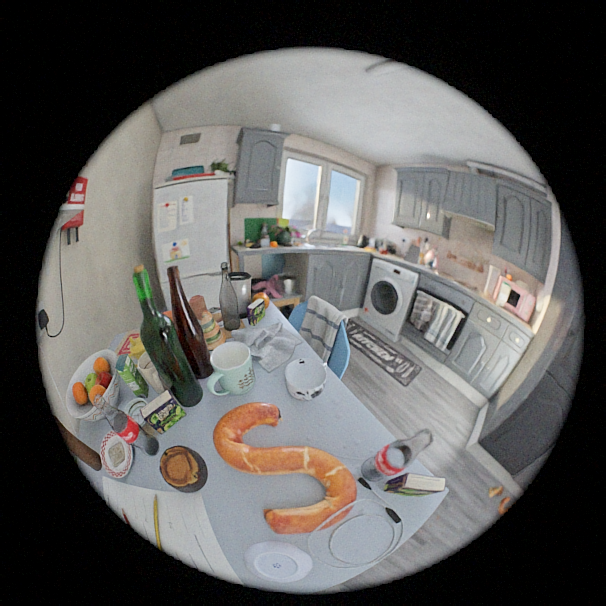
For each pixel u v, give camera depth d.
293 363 0.382
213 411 0.296
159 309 1.286
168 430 0.220
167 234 0.766
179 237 0.829
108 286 0.442
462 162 0.723
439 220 1.222
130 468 0.096
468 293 0.996
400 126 0.657
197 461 0.172
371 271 1.910
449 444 0.727
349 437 0.282
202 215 0.845
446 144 0.597
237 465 0.186
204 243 0.955
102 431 0.110
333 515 0.122
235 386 0.327
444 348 1.256
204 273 1.059
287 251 1.348
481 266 1.141
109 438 0.108
